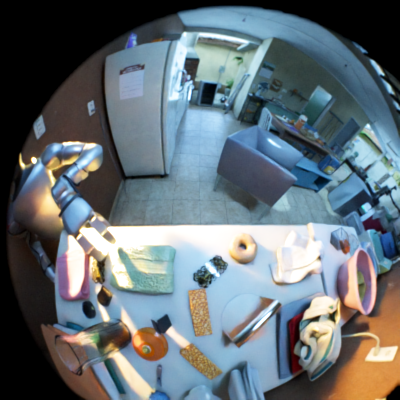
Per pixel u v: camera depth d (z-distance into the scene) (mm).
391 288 473
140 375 158
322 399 98
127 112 588
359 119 2149
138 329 220
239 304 322
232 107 3175
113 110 500
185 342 246
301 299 364
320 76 1303
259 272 377
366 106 1300
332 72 968
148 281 260
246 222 1518
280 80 1728
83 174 192
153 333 232
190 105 2763
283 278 360
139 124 741
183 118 2254
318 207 2142
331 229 636
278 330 308
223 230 400
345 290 425
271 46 808
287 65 1270
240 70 2270
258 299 341
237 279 351
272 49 892
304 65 1139
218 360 243
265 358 270
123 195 1205
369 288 446
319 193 2386
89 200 662
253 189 1246
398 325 148
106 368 113
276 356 278
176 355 223
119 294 241
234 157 1063
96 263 235
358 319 437
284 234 463
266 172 1033
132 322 225
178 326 259
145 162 1139
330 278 494
